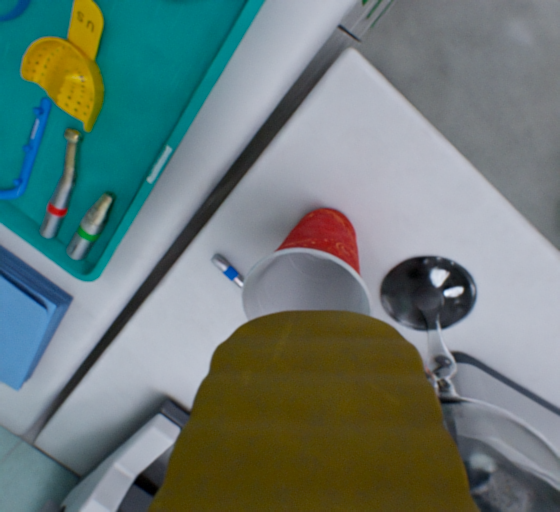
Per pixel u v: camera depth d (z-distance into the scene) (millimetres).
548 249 280
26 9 284
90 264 385
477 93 999
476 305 314
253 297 239
